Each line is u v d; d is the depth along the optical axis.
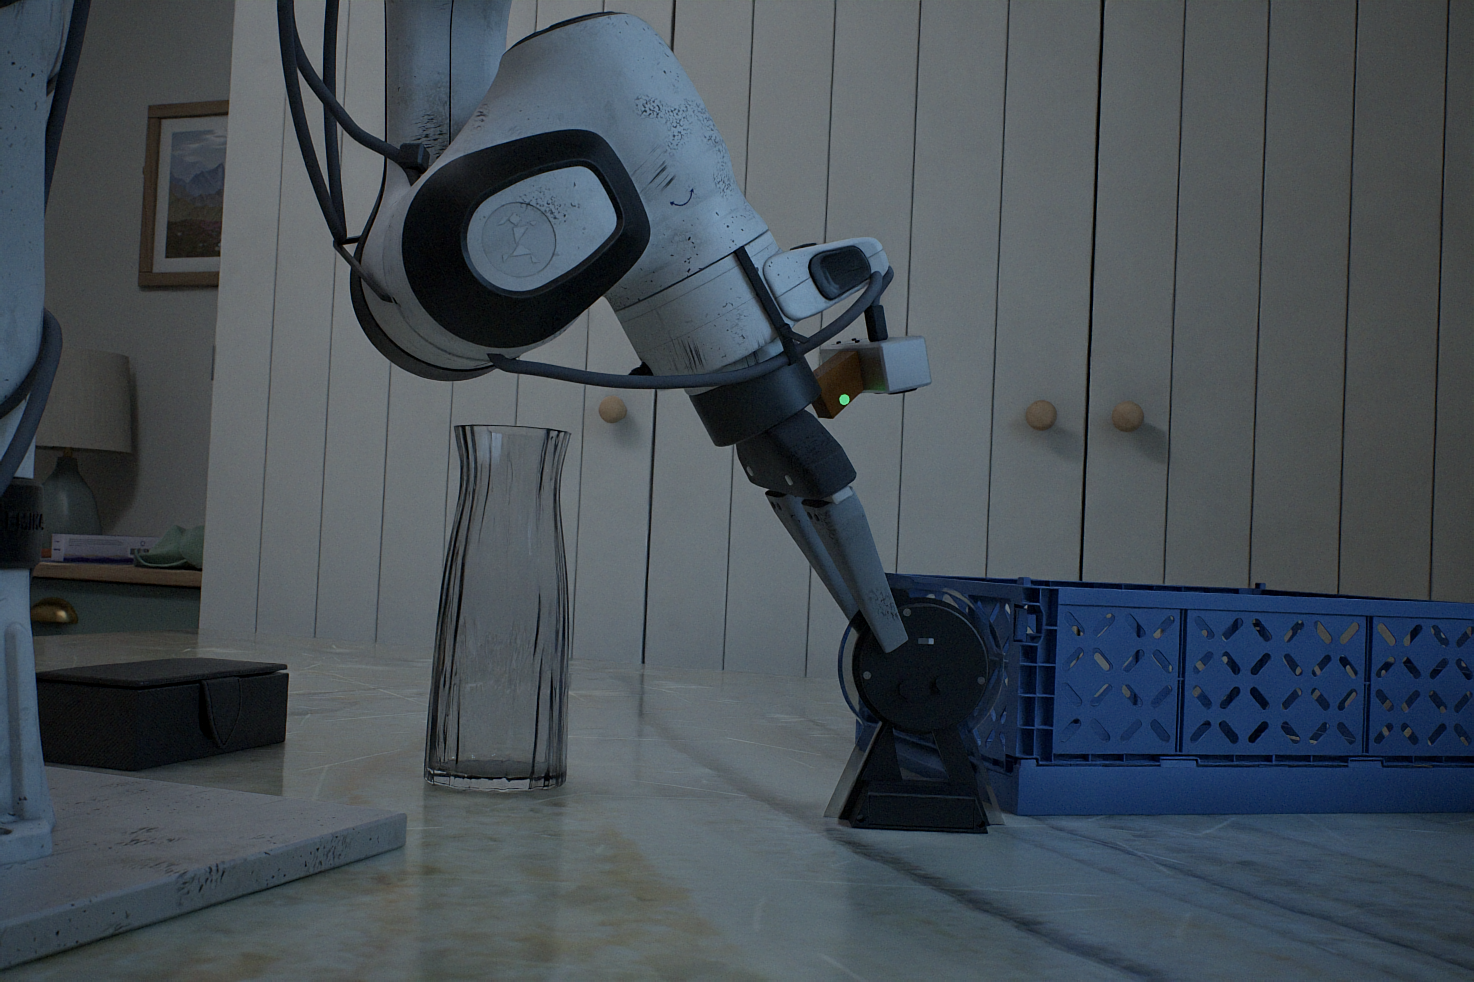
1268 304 1.577
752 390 0.719
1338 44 1.565
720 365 0.703
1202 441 1.593
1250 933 0.575
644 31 0.691
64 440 2.618
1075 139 1.654
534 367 0.681
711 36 1.808
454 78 0.756
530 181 0.647
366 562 1.940
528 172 0.645
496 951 0.502
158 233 2.819
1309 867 0.708
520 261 0.648
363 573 1.941
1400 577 1.521
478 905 0.563
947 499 1.684
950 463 1.685
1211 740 0.848
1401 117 1.541
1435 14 1.534
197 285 2.778
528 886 0.597
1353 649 0.876
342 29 1.991
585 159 0.656
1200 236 1.603
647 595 1.815
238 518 2.012
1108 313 1.633
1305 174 1.570
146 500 2.809
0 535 0.561
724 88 1.800
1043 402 1.623
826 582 0.789
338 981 0.461
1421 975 0.526
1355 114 1.556
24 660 0.556
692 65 1.815
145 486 2.811
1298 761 0.870
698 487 1.787
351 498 1.953
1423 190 1.530
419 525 1.916
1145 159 1.627
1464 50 1.523
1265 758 0.865
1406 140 1.538
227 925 0.519
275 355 2.004
